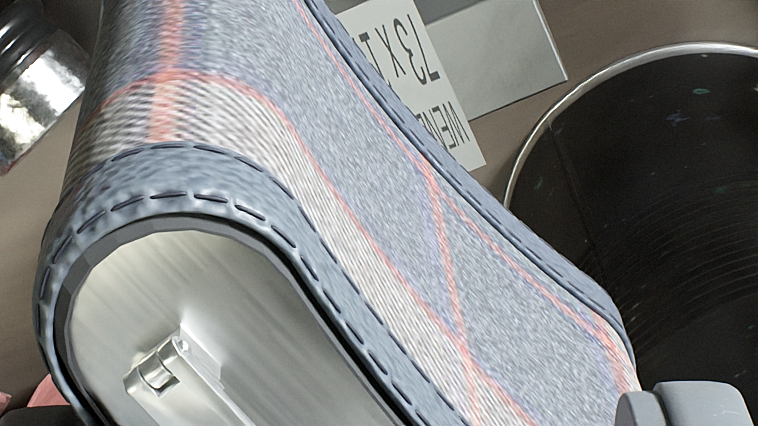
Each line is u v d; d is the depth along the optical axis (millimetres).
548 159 524
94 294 182
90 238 180
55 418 194
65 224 181
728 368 404
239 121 197
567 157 514
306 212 193
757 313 414
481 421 203
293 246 180
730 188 461
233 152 187
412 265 221
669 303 434
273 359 184
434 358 204
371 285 200
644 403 190
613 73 530
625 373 259
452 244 244
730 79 511
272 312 182
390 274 210
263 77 212
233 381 185
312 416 186
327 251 189
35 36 502
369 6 466
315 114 223
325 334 182
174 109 196
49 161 549
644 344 430
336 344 183
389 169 242
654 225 461
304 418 186
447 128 479
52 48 502
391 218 227
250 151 191
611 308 278
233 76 207
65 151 548
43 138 526
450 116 478
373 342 185
